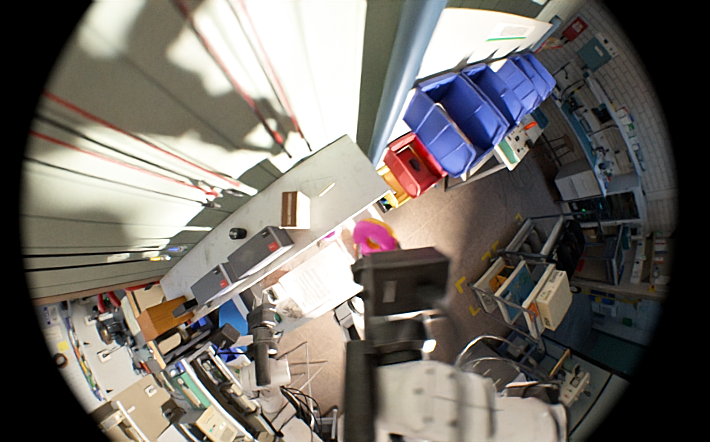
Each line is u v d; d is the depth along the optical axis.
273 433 0.224
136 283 0.295
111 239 0.153
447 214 1.585
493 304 1.279
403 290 0.102
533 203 1.611
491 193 1.623
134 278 0.276
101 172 0.090
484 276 1.330
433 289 0.093
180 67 0.095
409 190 0.534
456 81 0.264
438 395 0.075
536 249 1.279
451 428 0.053
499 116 0.245
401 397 0.079
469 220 1.576
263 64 0.159
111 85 0.052
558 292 0.641
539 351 0.890
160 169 0.168
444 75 0.248
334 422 1.021
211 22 0.080
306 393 1.284
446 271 0.099
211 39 0.094
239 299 0.711
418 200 1.604
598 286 0.851
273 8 0.101
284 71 0.187
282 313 0.706
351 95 0.321
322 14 0.133
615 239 0.734
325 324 1.427
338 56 0.210
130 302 0.616
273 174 0.422
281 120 0.274
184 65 0.097
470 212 1.589
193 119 0.156
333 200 0.440
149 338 0.228
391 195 0.719
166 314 0.292
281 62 0.171
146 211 0.194
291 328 0.695
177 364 0.637
